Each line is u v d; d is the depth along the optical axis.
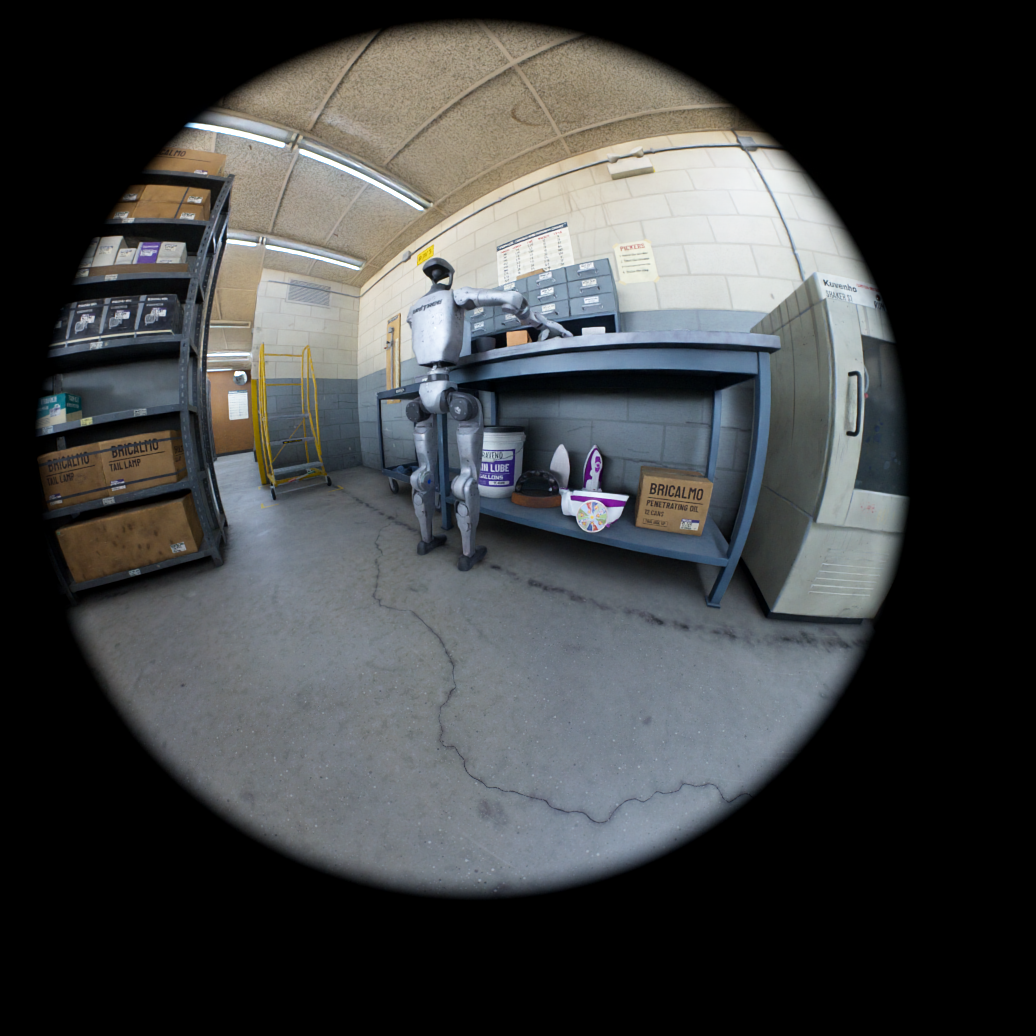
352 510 1.533
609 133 0.501
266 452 2.088
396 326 2.173
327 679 0.383
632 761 0.171
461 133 0.666
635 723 0.250
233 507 1.391
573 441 1.309
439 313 0.753
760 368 0.345
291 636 0.484
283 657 0.404
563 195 0.941
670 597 0.597
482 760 0.237
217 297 1.673
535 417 1.441
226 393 4.645
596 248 0.956
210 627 0.386
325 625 0.563
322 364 2.493
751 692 0.166
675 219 0.615
